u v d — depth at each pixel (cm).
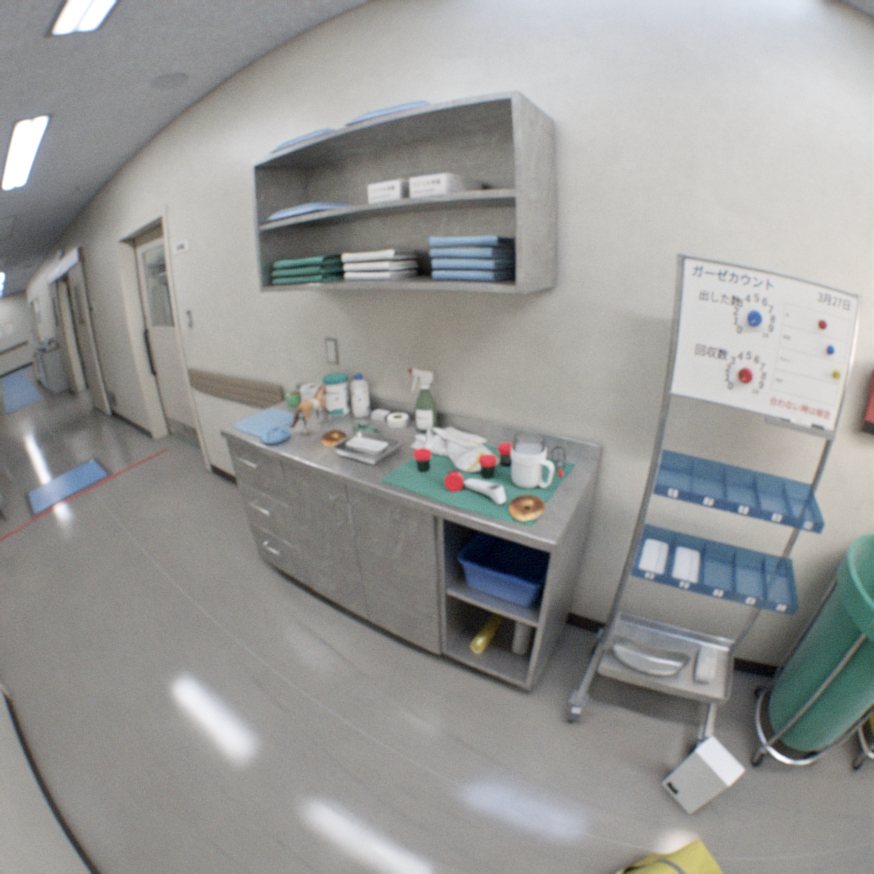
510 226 125.8
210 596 194.6
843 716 65.6
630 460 135.9
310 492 157.0
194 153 193.8
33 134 110.9
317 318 188.4
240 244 199.0
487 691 149.0
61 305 511.7
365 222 153.4
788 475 105.2
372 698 147.1
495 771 116.7
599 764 113.5
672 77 78.2
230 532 245.7
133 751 106.8
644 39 75.4
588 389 135.2
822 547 103.0
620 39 79.3
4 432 431.9
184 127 190.6
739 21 53.4
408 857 87.2
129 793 88.6
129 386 377.3
